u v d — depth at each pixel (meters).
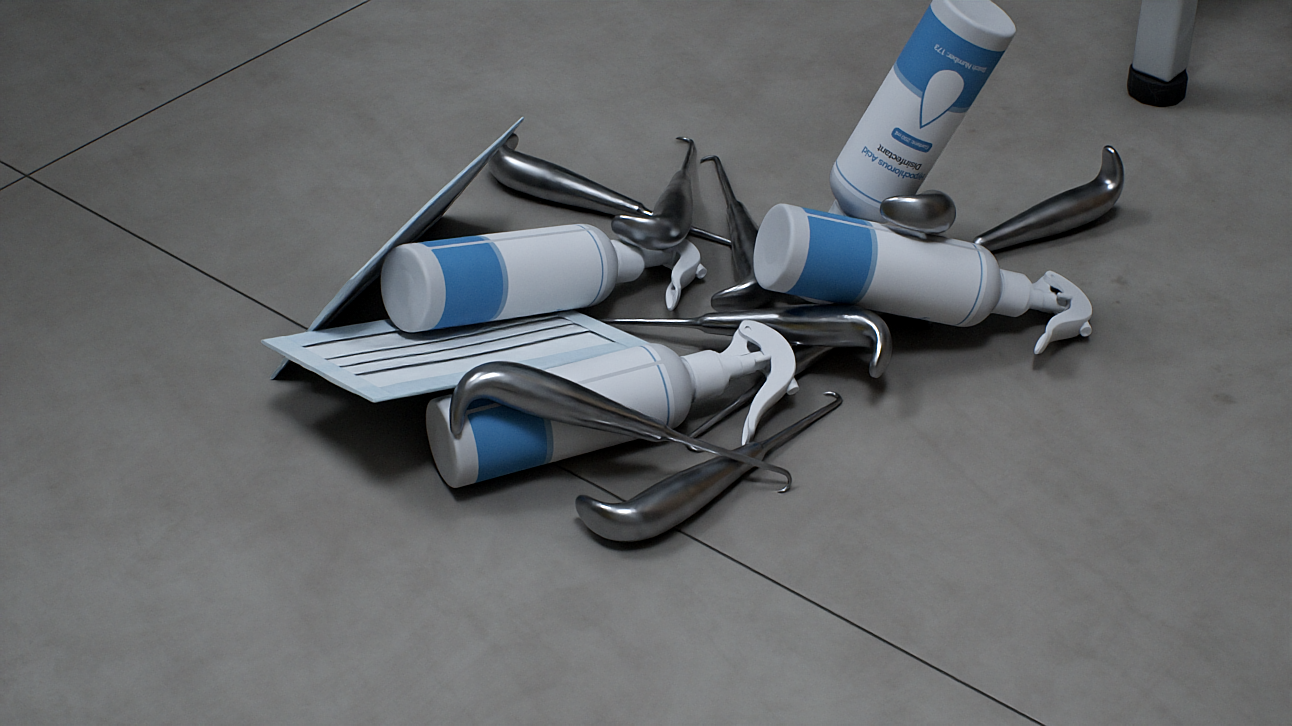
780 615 1.039
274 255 1.266
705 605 1.044
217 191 1.319
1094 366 1.197
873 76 1.441
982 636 1.030
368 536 1.078
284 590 1.046
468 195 1.319
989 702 0.996
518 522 1.088
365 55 1.451
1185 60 1.415
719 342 1.208
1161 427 1.156
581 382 1.105
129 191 1.318
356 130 1.376
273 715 0.981
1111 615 1.042
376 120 1.386
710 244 1.283
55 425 1.140
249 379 1.174
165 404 1.156
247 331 1.208
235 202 1.310
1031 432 1.151
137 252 1.267
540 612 1.038
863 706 0.993
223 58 1.447
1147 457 1.136
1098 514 1.100
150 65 1.439
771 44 1.472
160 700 0.987
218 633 1.022
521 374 1.072
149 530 1.077
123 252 1.267
